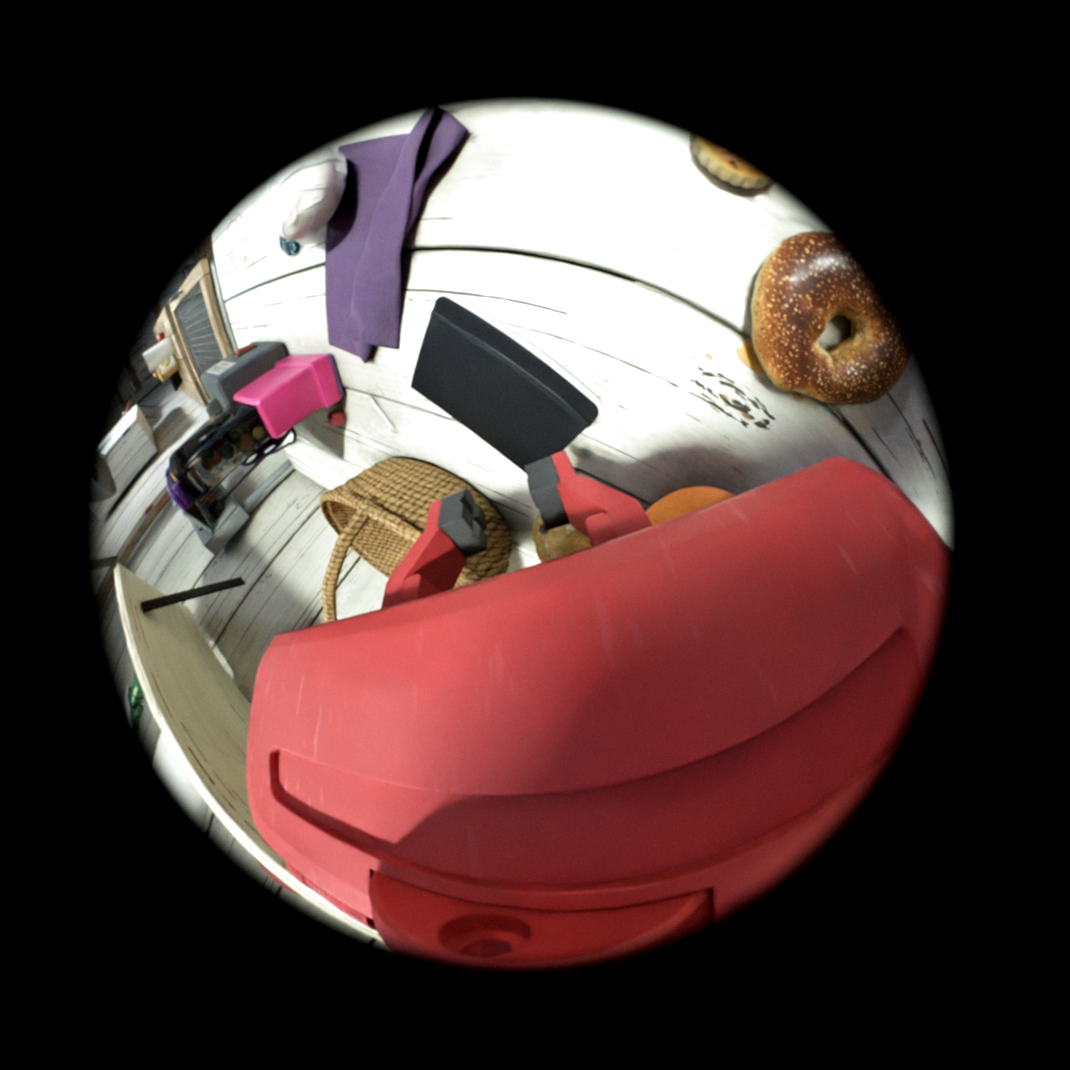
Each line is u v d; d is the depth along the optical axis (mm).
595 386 158
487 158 55
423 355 173
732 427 132
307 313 176
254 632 345
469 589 51
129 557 269
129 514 324
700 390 127
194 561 366
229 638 319
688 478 175
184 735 87
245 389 182
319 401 230
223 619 333
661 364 128
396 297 142
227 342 272
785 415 105
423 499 243
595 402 162
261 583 399
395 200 75
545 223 86
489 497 297
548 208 78
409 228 96
